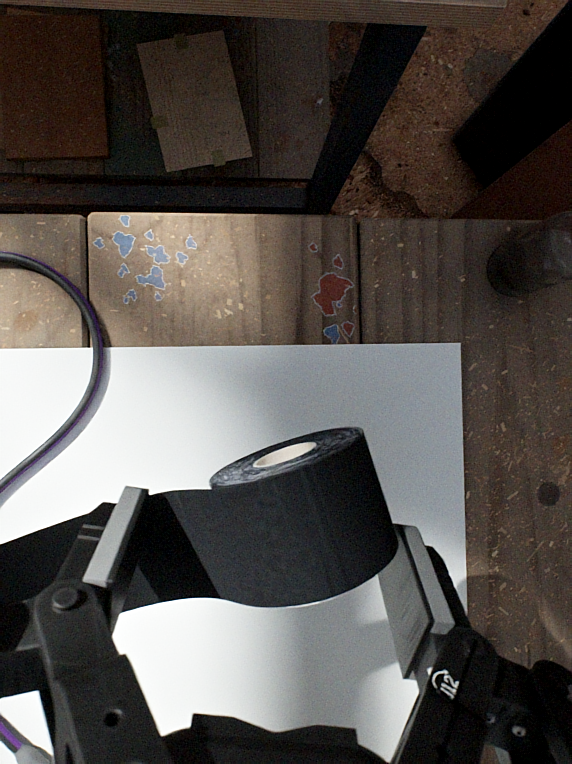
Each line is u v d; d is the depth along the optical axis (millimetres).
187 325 331
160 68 932
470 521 349
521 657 351
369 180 1224
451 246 349
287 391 336
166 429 327
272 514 122
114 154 932
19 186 932
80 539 126
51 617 100
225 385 332
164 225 330
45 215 324
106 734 78
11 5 916
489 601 349
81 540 126
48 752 318
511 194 491
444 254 349
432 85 1245
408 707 342
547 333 356
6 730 311
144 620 325
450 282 349
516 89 992
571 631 355
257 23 961
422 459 345
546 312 356
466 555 348
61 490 321
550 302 356
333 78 1220
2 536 317
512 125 1055
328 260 341
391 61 545
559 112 942
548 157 433
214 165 940
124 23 936
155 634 326
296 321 339
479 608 349
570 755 95
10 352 318
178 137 934
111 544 121
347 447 128
